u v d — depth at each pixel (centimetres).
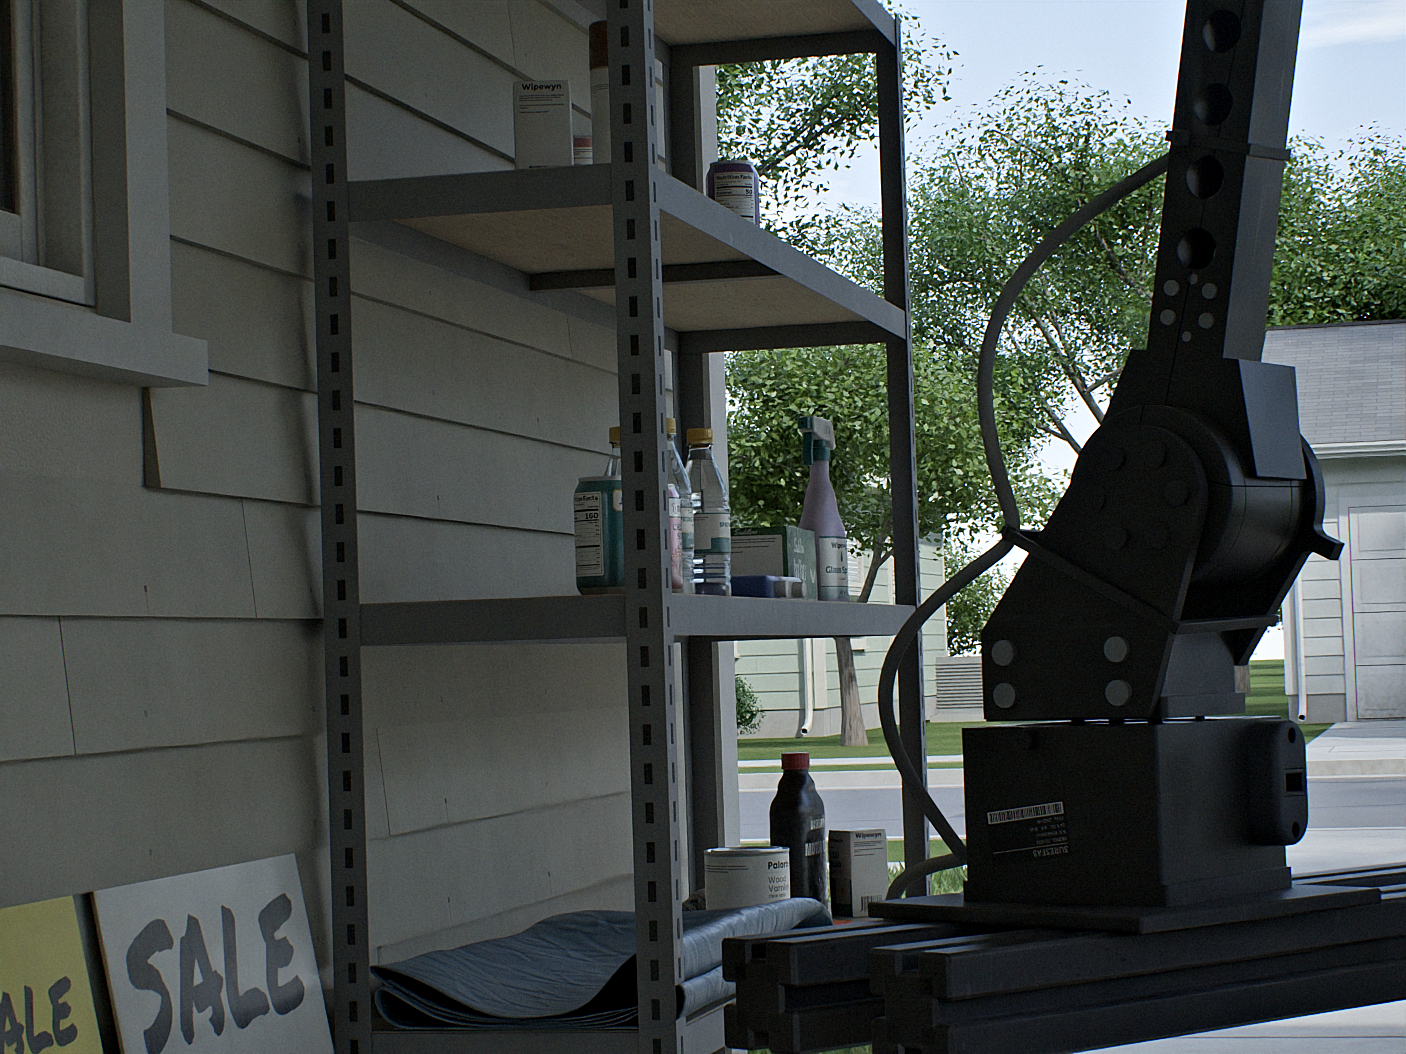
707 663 454.8
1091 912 111.5
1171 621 113.2
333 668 309.8
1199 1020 112.5
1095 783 114.6
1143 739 113.4
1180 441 113.4
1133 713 114.2
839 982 112.3
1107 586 114.5
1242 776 117.8
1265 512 115.3
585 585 314.5
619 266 304.2
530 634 305.4
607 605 303.6
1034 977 106.9
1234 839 117.1
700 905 426.3
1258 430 114.8
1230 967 114.8
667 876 301.1
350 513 309.9
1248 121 114.4
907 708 447.6
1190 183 117.6
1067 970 108.0
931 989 104.8
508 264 373.6
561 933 364.3
